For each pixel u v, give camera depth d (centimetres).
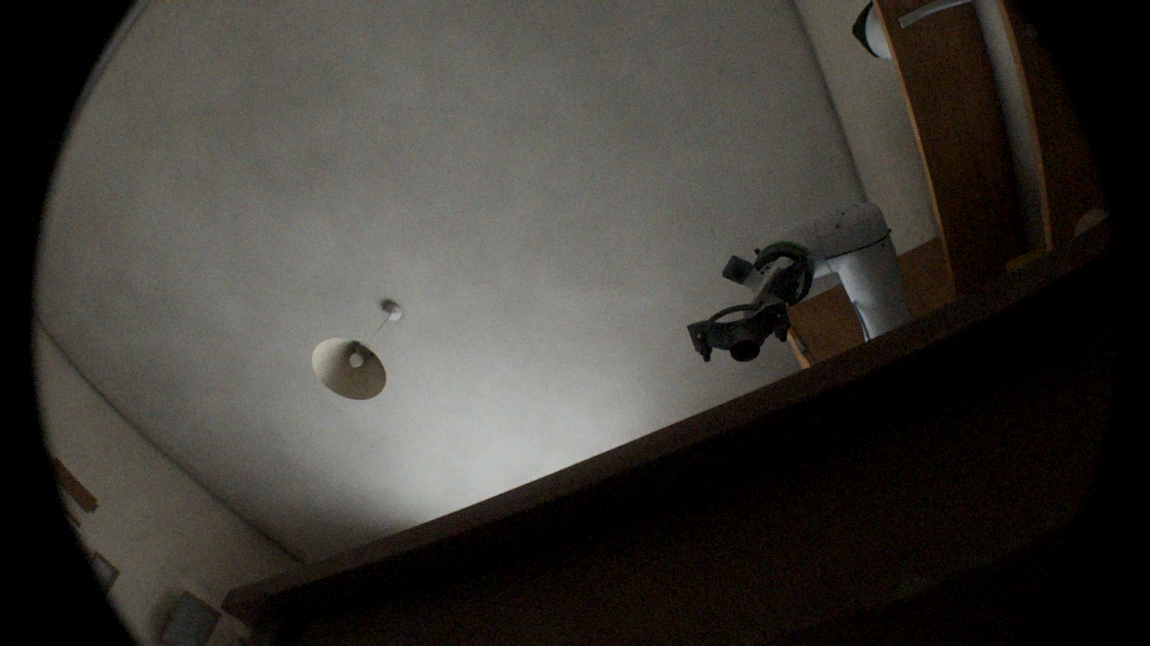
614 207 202.5
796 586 20.3
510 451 280.4
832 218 81.8
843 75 154.5
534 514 28.7
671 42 169.2
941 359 21.8
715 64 172.3
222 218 211.3
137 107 183.8
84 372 268.9
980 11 76.1
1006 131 88.8
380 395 262.4
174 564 274.5
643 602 23.9
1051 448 17.7
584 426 267.7
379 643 31.3
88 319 246.1
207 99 183.1
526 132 188.2
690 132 185.5
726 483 26.6
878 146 157.4
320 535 337.2
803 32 164.4
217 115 186.7
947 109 87.8
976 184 95.1
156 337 249.8
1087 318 20.2
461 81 179.1
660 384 250.2
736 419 24.8
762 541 22.9
